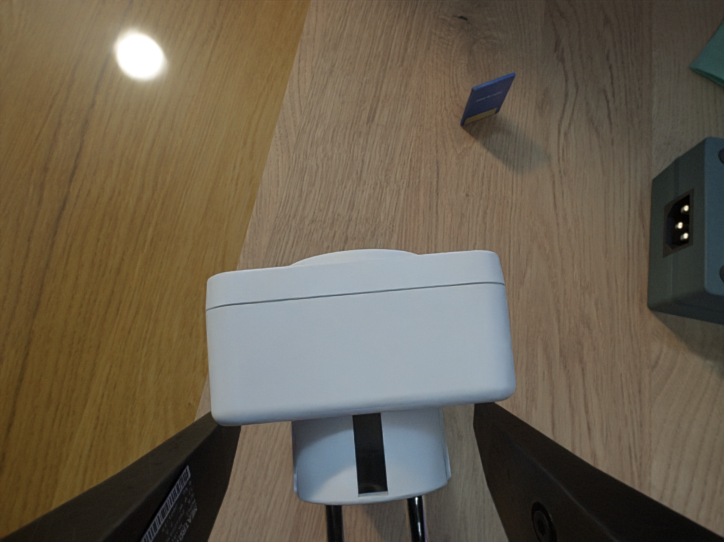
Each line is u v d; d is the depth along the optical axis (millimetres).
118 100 262
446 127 255
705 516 198
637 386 214
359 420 95
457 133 254
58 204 243
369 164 248
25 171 249
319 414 88
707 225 193
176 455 89
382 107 259
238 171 249
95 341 222
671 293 205
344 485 92
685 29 274
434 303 92
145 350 221
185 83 265
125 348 221
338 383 88
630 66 266
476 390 88
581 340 220
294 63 268
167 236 238
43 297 229
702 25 275
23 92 264
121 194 245
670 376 215
